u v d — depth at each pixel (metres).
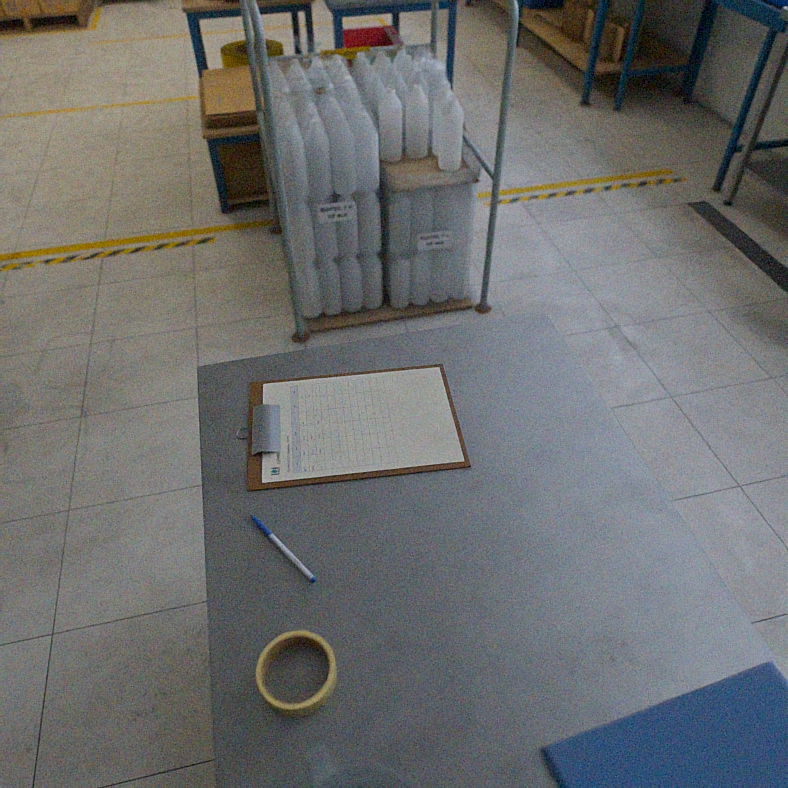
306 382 1.109
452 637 0.795
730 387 2.325
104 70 4.692
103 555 1.868
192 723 1.543
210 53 4.923
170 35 5.247
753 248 2.959
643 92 4.288
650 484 0.955
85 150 3.755
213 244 3.028
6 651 1.670
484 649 0.784
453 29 3.174
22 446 2.163
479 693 0.748
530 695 0.746
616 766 0.690
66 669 1.637
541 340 1.187
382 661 0.775
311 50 3.518
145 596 1.776
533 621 0.808
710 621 0.806
